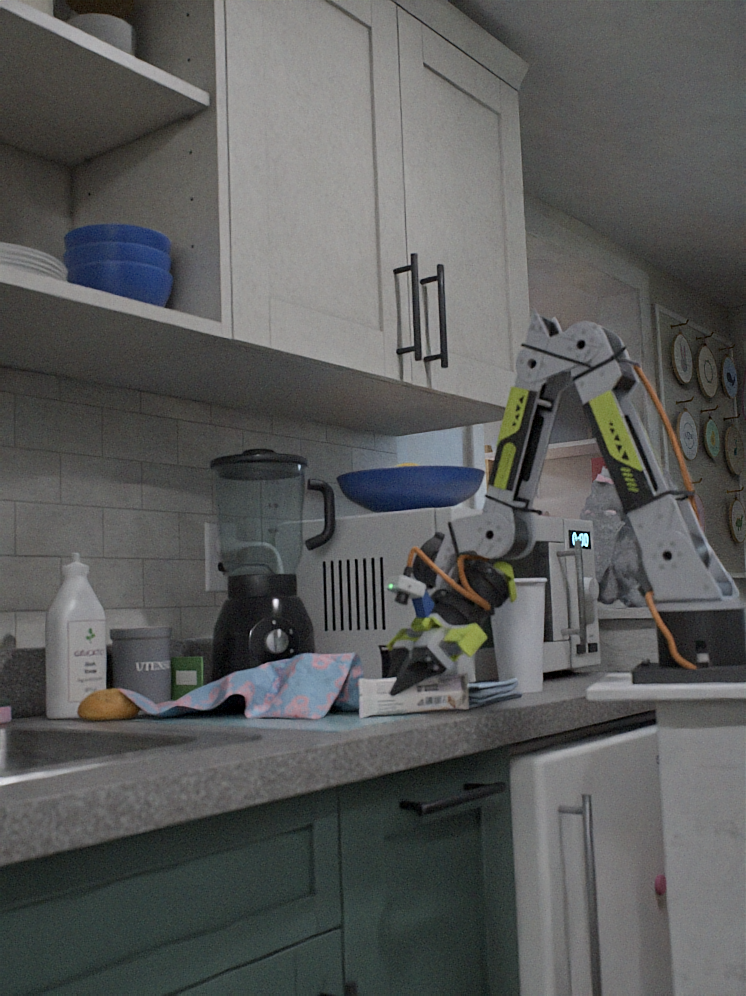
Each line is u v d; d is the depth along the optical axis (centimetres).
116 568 160.5
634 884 151.1
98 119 142.9
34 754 125.1
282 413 190.4
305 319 150.3
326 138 159.3
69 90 134.8
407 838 117.8
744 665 113.5
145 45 149.4
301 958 101.6
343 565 166.5
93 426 159.6
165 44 146.9
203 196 140.4
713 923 109.7
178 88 136.3
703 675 110.1
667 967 157.2
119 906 86.6
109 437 161.8
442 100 186.7
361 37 168.9
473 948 126.0
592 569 189.6
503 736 126.5
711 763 111.1
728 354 381.0
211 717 131.5
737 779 110.2
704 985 109.4
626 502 119.7
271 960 98.5
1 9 116.5
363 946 109.0
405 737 111.2
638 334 329.4
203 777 88.6
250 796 92.7
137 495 165.0
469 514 158.8
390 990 113.0
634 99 230.8
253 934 97.0
